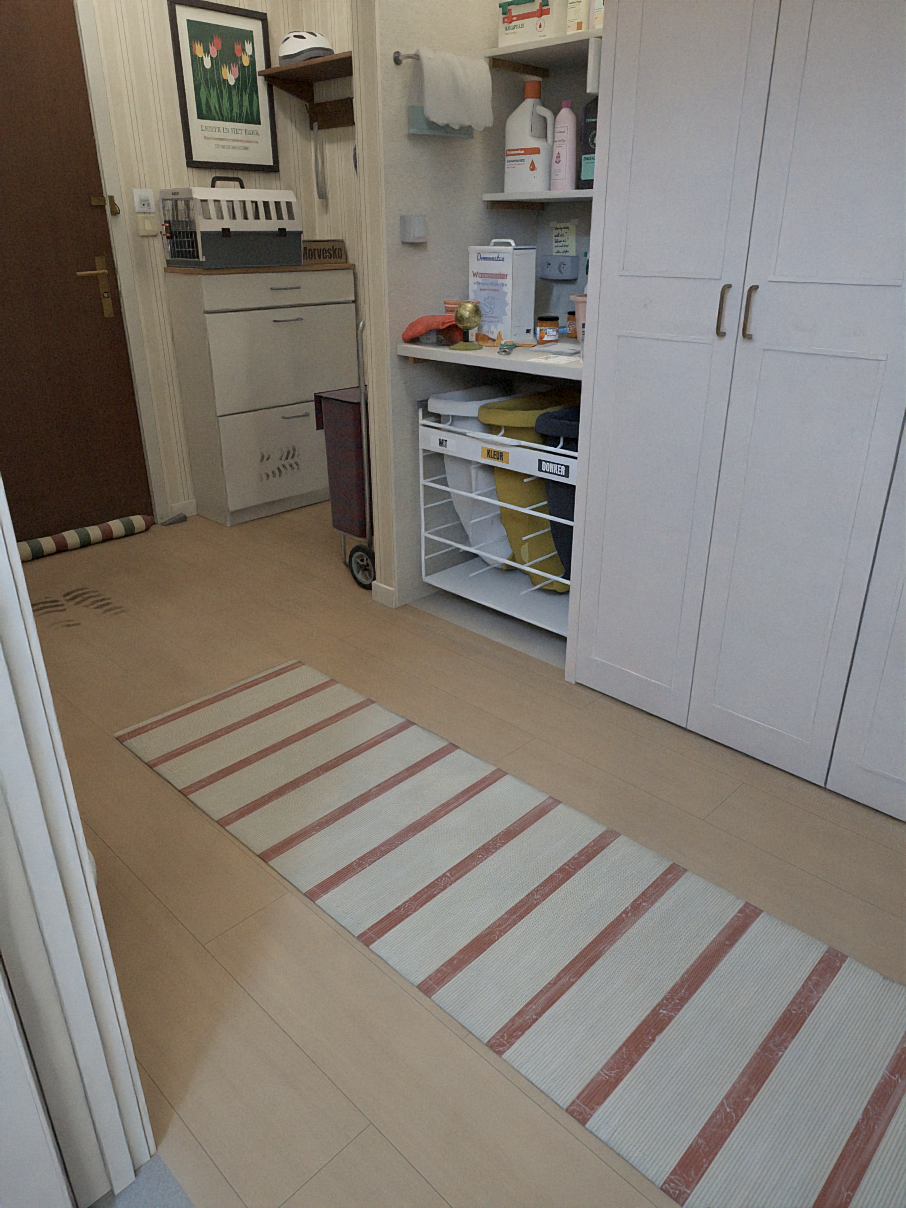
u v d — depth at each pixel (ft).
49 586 10.083
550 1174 3.793
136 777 6.555
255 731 7.126
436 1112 4.061
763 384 5.774
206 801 6.253
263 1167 3.824
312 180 12.468
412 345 8.213
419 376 8.750
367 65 7.426
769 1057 4.310
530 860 5.661
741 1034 4.434
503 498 8.639
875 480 5.442
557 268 9.172
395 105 7.602
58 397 10.762
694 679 6.904
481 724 7.248
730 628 6.524
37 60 9.553
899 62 4.693
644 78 5.729
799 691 6.267
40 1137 3.135
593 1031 4.452
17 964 3.073
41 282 10.238
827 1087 4.159
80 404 10.984
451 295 8.748
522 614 8.542
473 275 8.653
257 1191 3.729
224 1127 3.995
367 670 8.142
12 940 3.030
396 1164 3.835
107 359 11.068
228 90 11.166
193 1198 3.702
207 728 7.170
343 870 5.575
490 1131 3.975
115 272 10.827
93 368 10.972
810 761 6.375
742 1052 4.337
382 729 7.150
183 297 11.098
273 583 10.155
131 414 11.512
